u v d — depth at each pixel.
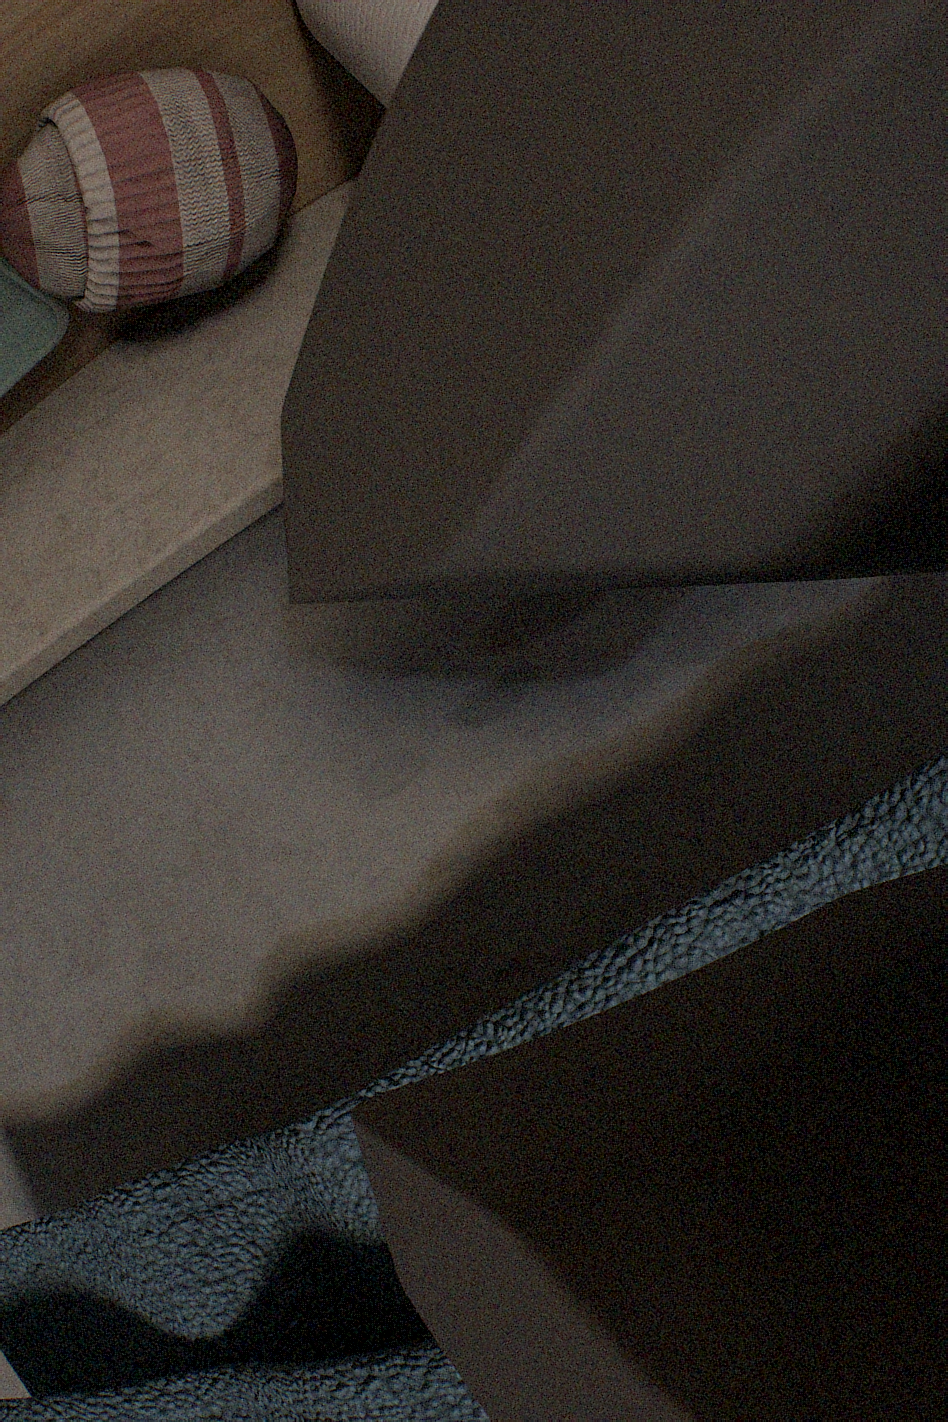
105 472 0.289
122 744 0.304
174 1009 0.274
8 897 0.304
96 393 0.300
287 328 0.280
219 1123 0.258
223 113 0.202
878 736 0.231
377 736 0.277
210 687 0.299
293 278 0.286
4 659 0.283
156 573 0.278
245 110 0.207
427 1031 0.248
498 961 0.248
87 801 0.303
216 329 0.290
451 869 0.259
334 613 0.292
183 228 0.209
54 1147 0.273
